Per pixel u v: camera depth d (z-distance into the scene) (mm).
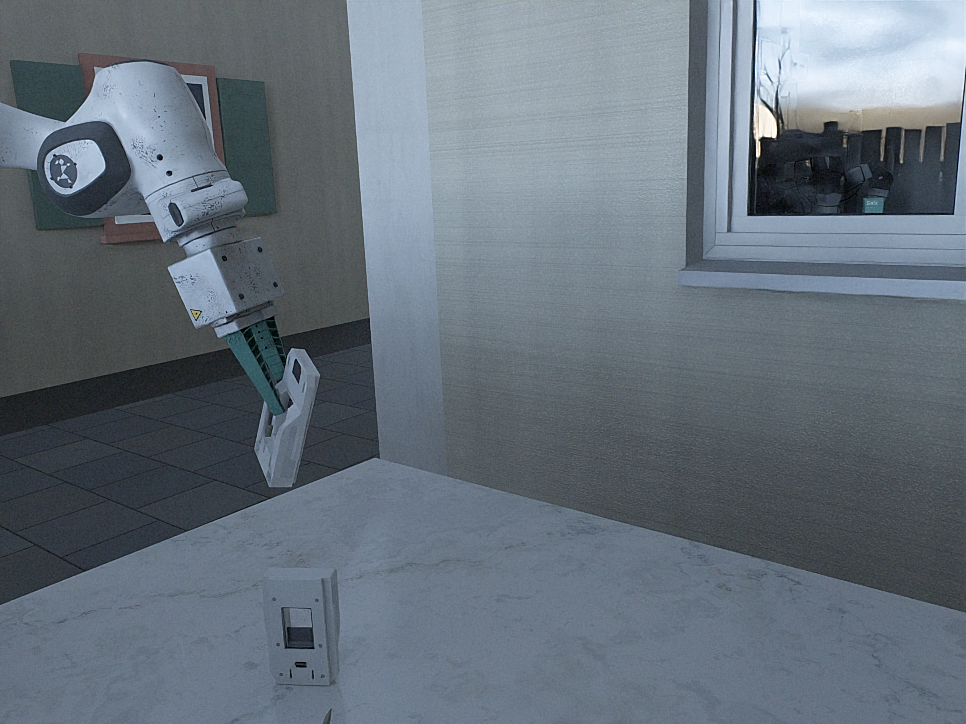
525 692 880
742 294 1851
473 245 2302
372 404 4887
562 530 1281
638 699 861
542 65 2050
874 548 1783
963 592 1689
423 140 2338
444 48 2227
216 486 3631
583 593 1085
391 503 1416
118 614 1078
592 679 899
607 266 2051
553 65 2031
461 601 1077
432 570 1166
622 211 1995
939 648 931
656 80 1875
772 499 1905
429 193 2364
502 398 2349
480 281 2313
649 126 1907
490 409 2386
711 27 1872
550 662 933
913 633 962
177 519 3281
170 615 1070
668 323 1979
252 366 835
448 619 1033
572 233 2094
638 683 888
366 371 5759
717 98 1897
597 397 2148
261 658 964
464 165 2265
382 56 2369
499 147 2180
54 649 1000
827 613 1013
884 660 912
